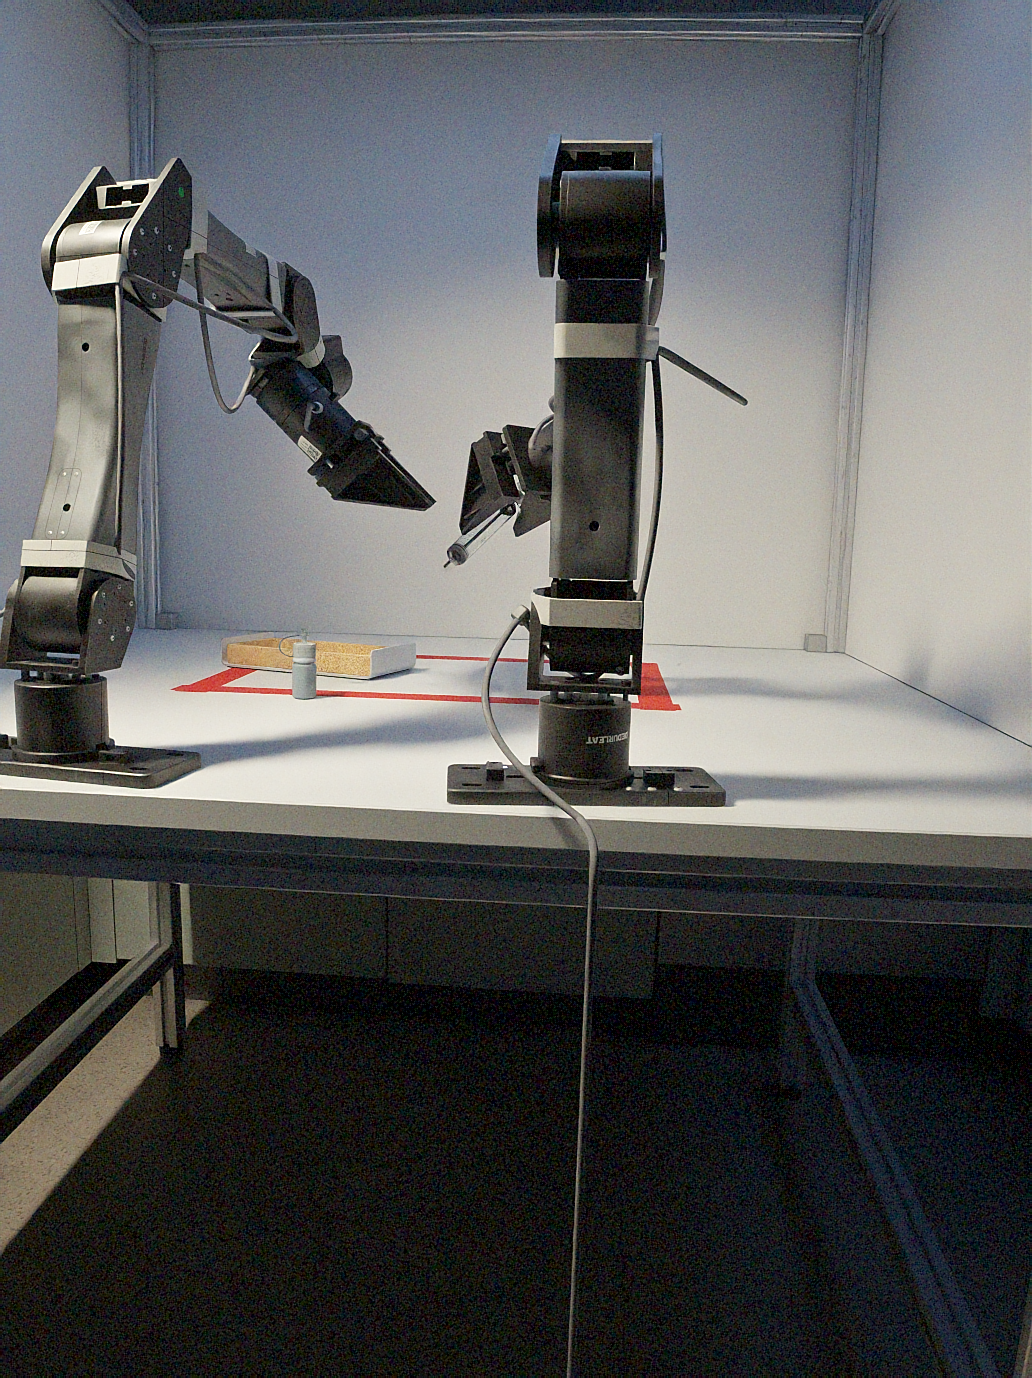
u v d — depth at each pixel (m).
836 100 1.495
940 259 1.186
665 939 1.826
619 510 0.665
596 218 0.609
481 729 0.917
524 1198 1.431
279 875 0.681
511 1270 1.285
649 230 0.621
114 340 0.715
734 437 1.587
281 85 1.554
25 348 1.305
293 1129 1.581
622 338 0.634
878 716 1.038
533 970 1.858
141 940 1.919
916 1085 1.751
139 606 1.676
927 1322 0.936
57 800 0.675
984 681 1.019
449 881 0.672
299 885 0.681
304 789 0.694
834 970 1.808
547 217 0.612
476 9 2.155
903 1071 1.798
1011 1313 1.214
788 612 1.623
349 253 1.588
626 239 0.613
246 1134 1.563
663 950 1.830
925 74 1.249
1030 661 0.910
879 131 1.465
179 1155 1.502
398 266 1.585
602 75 1.516
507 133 1.540
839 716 1.032
